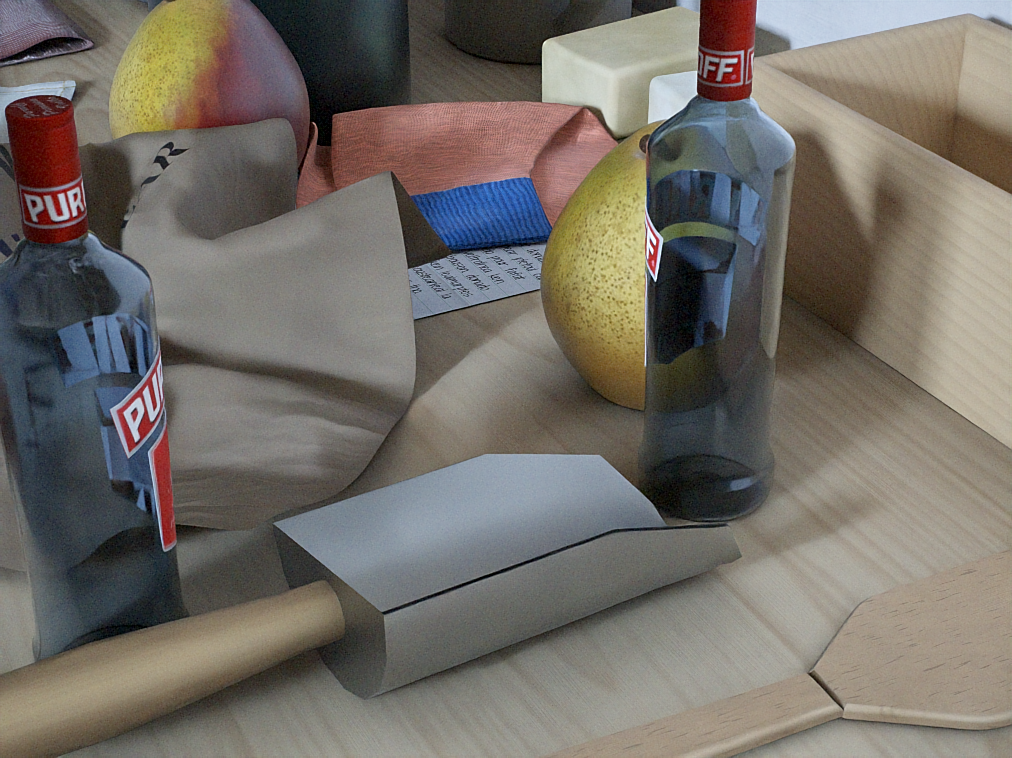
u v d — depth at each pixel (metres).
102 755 0.449
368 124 0.734
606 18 0.857
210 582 0.510
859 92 0.671
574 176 0.736
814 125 0.615
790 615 0.495
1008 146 0.678
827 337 0.629
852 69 0.664
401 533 0.502
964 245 0.561
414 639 0.438
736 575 0.511
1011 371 0.556
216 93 0.668
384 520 0.500
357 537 0.497
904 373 0.604
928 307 0.585
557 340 0.579
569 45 0.787
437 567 0.503
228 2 0.674
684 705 0.464
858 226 0.607
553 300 0.569
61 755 0.449
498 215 0.702
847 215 0.611
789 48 0.830
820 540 0.525
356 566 0.495
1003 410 0.564
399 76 0.782
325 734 0.455
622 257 0.549
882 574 0.511
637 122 0.778
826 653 0.473
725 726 0.448
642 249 0.547
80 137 0.785
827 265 0.628
